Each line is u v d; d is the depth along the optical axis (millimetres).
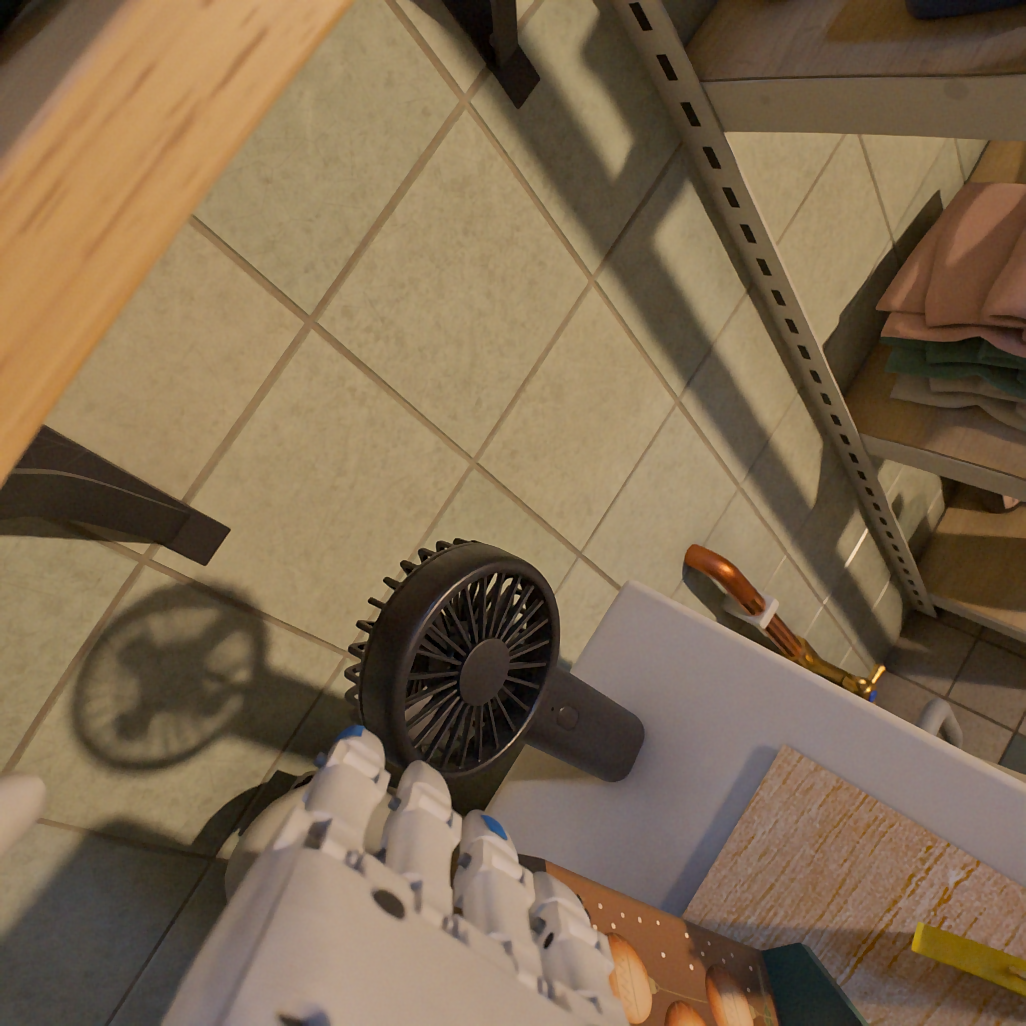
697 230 588
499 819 447
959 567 1077
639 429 622
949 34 390
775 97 464
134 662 415
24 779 137
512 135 458
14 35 197
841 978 319
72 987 452
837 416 777
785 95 458
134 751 432
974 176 842
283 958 90
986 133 395
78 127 91
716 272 619
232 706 463
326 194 399
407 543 507
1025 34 363
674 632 438
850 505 916
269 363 409
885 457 800
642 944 269
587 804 421
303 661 485
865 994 311
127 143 96
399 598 282
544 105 465
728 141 577
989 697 1070
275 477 432
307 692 495
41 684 386
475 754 317
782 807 364
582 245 520
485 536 551
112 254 99
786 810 363
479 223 463
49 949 434
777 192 635
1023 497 701
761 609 762
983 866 309
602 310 552
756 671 402
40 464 353
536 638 343
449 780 302
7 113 109
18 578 364
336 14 107
